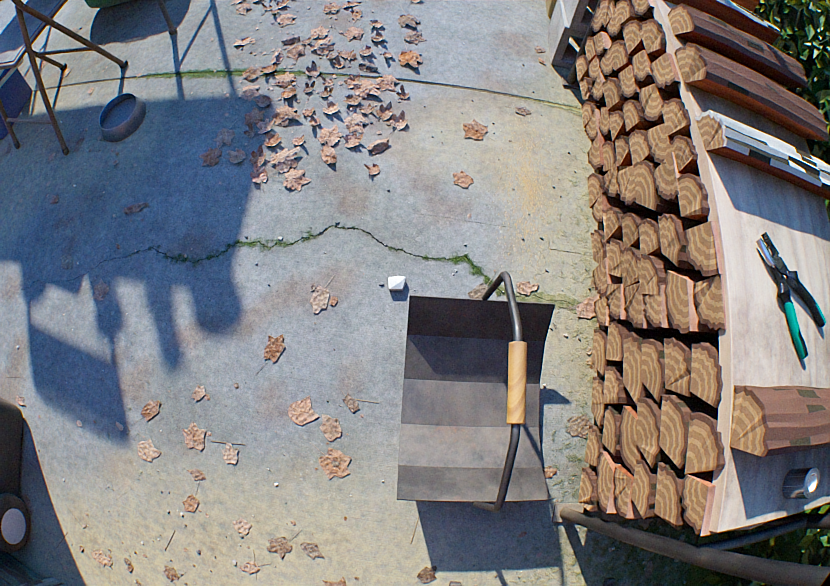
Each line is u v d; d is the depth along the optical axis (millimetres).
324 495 1015
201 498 998
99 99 1404
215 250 1208
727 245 545
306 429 1065
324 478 1028
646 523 976
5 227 1233
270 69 1415
